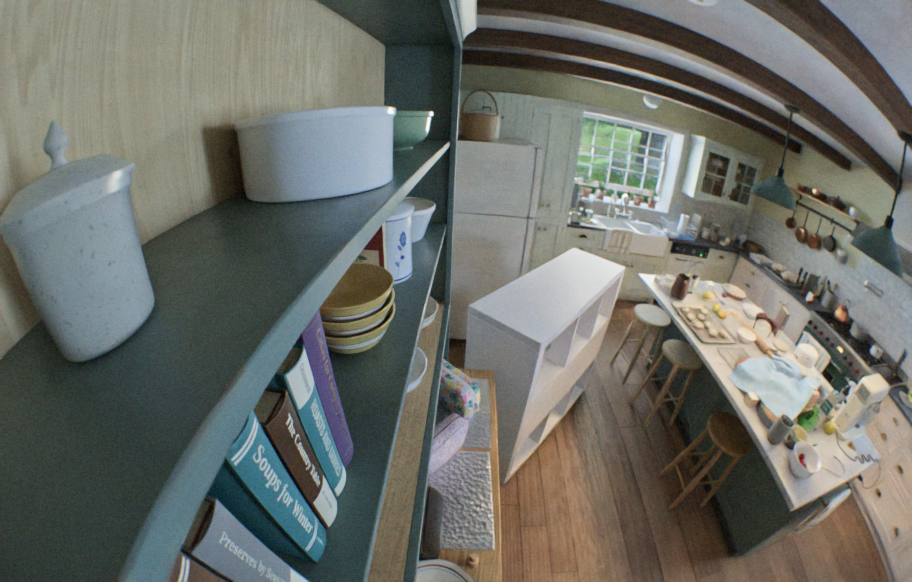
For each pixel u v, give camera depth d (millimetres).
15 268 77
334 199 296
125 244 97
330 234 214
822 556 971
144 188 195
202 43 206
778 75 1010
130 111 155
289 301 141
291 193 283
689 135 3231
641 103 3140
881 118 581
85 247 75
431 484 996
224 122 283
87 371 83
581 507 1727
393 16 523
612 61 1799
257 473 170
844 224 1986
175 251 189
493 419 1247
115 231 89
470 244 2572
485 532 861
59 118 88
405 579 458
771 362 1408
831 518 1180
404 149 676
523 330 1363
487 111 2473
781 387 1208
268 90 349
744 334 1681
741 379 1344
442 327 1109
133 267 105
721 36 933
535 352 1330
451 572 733
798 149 2490
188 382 92
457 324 2971
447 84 864
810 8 316
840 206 1922
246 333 118
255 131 251
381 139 315
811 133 1728
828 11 289
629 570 1348
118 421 70
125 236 97
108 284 89
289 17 336
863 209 1677
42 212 51
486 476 1032
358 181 309
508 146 2168
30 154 72
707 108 2512
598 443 2141
